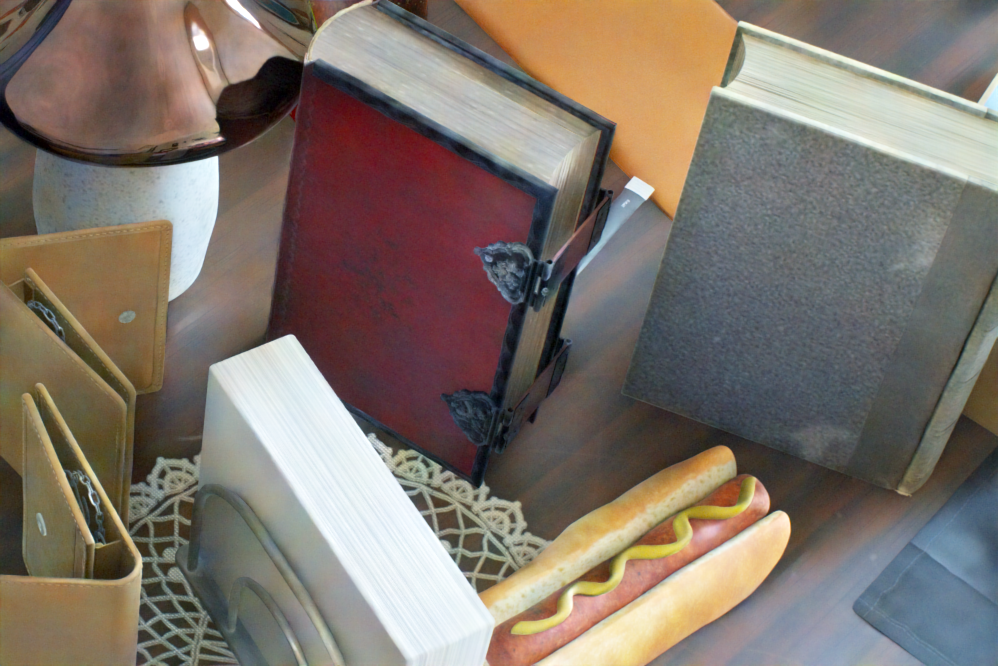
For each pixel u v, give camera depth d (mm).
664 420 1117
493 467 1094
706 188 1013
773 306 1046
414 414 1079
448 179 972
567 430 1110
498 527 1073
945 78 1273
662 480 1038
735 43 1006
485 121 969
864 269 1010
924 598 1063
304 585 944
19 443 1053
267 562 972
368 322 1058
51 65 997
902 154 960
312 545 921
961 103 981
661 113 1237
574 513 1081
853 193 983
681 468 1042
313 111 995
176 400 1104
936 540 1083
